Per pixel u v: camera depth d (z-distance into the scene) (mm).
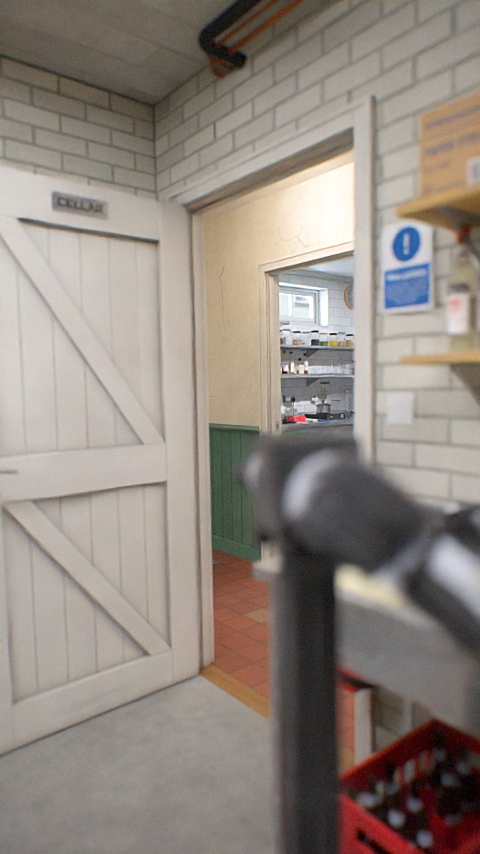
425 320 1577
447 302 1416
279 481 642
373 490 507
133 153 2517
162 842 1634
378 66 1642
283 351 6121
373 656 1043
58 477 2111
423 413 1601
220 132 2212
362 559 505
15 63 2186
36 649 2114
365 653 1057
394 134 1613
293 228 3666
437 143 1288
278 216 3765
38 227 2041
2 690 2021
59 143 2307
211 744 2075
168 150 2505
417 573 516
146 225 2287
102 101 2414
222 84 2186
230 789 1843
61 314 2089
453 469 1539
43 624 2125
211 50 1986
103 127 2424
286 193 3694
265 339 3919
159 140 2547
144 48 2127
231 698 2376
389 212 1643
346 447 661
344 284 6849
